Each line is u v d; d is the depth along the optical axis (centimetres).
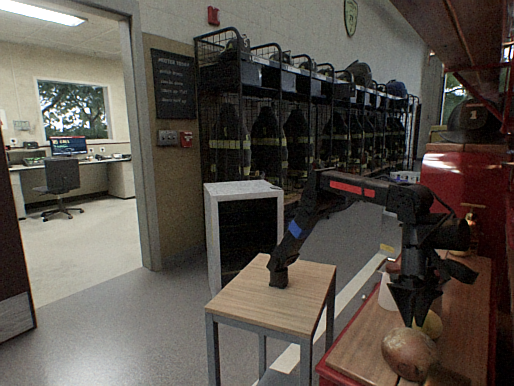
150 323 193.0
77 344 174.8
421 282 57.3
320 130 480.1
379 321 68.9
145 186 248.9
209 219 199.9
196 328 187.7
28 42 444.6
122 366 158.1
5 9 316.1
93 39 433.6
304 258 287.0
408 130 936.7
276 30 360.2
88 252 306.8
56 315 202.5
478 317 70.0
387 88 608.0
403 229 61.5
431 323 60.5
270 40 353.3
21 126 456.7
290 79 305.7
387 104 580.4
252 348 170.0
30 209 478.4
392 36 721.3
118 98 571.3
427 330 60.6
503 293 98.2
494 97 215.9
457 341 62.2
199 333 183.0
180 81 259.8
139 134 240.4
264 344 129.1
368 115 640.0
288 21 377.8
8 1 300.9
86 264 279.3
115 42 449.4
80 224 398.9
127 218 423.7
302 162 360.6
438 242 55.4
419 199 57.1
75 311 206.7
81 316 201.1
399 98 631.8
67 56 497.1
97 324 192.6
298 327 77.3
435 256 55.1
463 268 51.1
